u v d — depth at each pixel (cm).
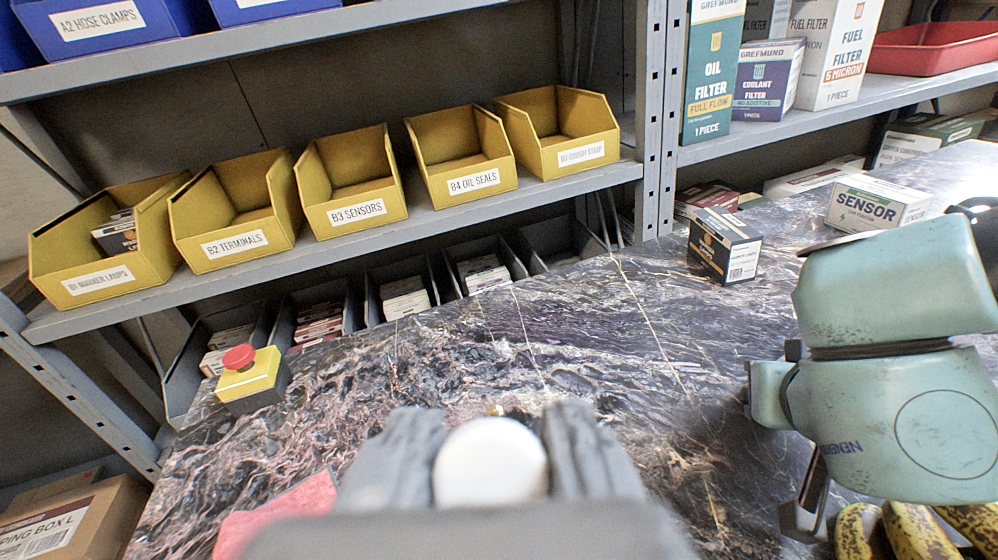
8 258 92.5
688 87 79.7
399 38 94.1
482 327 64.2
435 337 64.0
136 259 68.1
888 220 62.3
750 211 80.5
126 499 97.6
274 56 89.3
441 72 100.0
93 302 69.5
